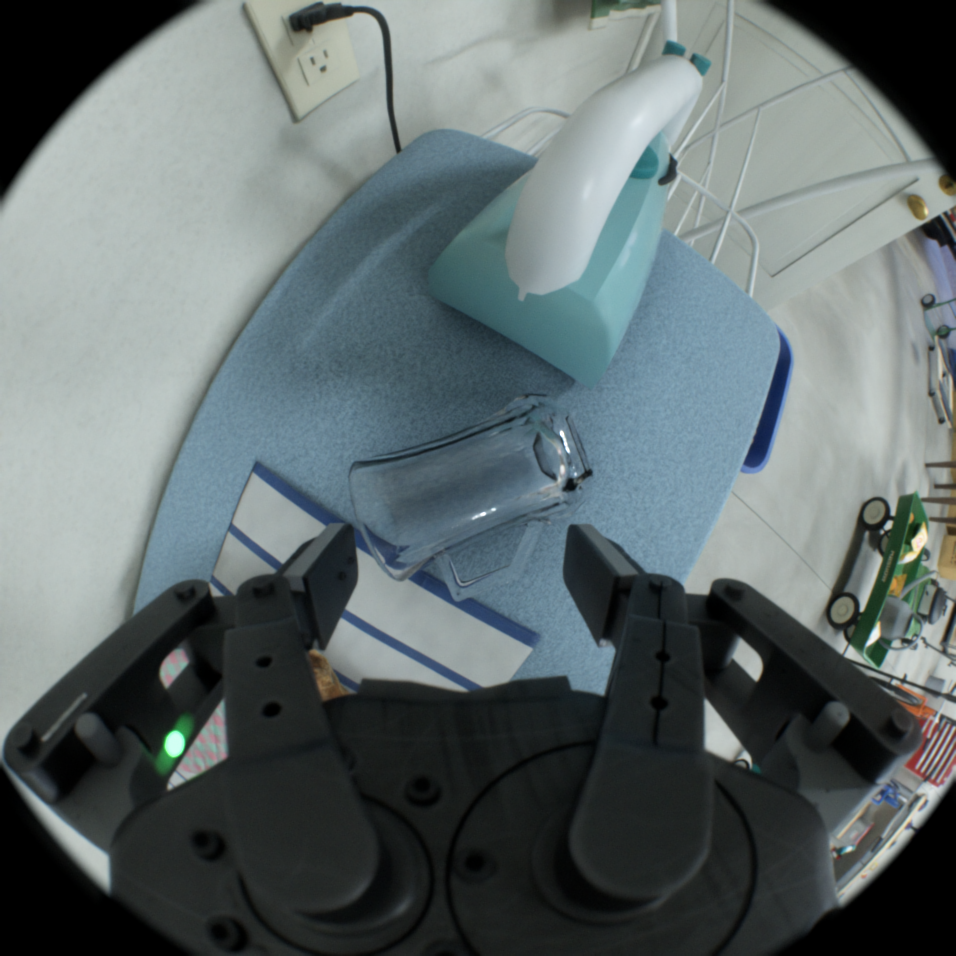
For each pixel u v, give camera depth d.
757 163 0.527
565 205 0.090
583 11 0.180
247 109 0.101
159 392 0.195
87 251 0.078
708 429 0.210
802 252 0.678
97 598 0.186
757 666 1.120
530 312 0.152
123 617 0.230
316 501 0.203
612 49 0.323
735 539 1.113
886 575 0.844
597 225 0.098
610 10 0.141
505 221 0.130
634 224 0.132
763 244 0.777
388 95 0.139
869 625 0.826
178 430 0.236
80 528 0.154
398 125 0.221
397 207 0.204
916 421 1.177
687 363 0.210
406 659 0.202
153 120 0.057
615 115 0.066
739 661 1.117
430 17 0.114
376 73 0.147
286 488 0.199
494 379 0.206
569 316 0.139
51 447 0.110
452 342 0.205
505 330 0.183
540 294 0.137
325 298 0.203
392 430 0.204
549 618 0.207
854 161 0.270
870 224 0.380
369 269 0.204
